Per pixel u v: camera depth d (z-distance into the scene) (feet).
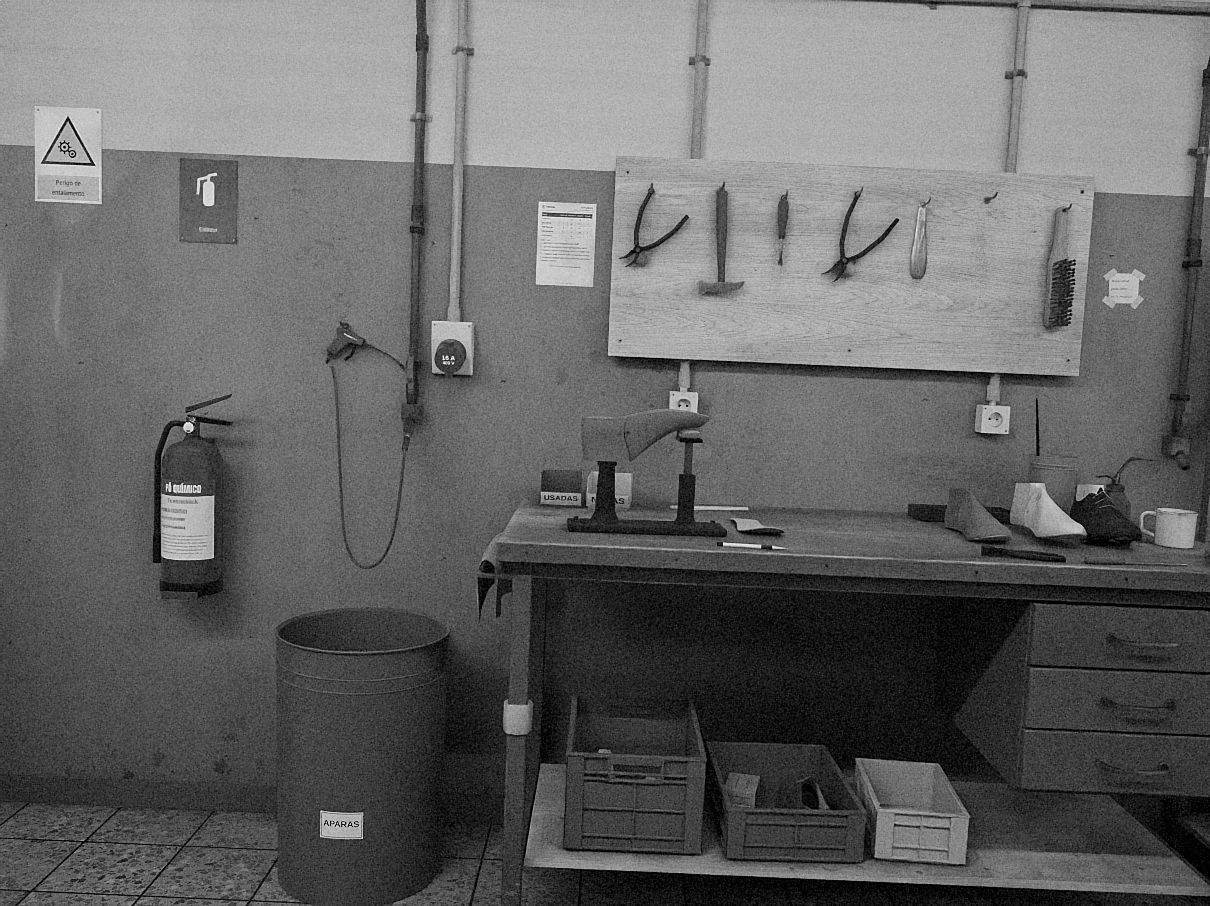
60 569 9.483
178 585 8.915
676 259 9.018
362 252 9.209
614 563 7.056
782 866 7.597
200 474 8.879
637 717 9.587
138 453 9.382
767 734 9.597
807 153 9.114
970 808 8.727
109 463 9.391
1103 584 7.055
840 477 9.375
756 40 9.027
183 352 9.296
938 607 9.481
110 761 9.647
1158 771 7.139
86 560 9.474
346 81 9.074
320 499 9.413
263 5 9.018
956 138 9.096
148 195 9.171
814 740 9.600
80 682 9.579
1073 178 8.941
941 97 9.065
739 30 9.020
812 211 8.975
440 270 9.220
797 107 9.078
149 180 9.159
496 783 9.651
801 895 8.599
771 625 9.502
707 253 9.012
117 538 9.454
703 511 8.794
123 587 9.495
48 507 9.430
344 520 9.430
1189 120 9.074
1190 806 9.388
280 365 9.303
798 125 9.092
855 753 9.610
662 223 8.990
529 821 8.327
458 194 9.055
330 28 9.033
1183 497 9.378
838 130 9.094
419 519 9.426
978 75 9.046
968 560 7.117
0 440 9.376
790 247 9.004
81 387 9.329
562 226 9.173
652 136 9.106
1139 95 9.056
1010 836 8.241
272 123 9.109
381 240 9.198
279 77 9.073
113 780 9.625
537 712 9.249
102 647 9.548
